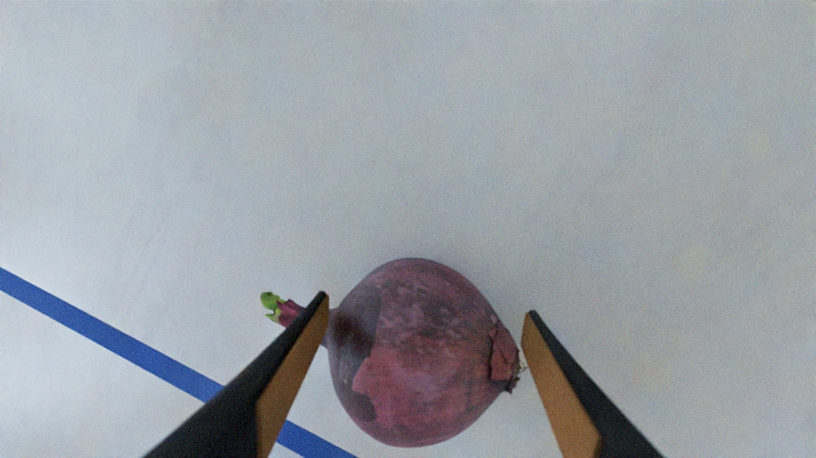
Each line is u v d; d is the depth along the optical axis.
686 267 0.175
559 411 0.116
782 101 0.160
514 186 0.190
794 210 0.163
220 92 0.225
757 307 0.170
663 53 0.168
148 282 0.254
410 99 0.198
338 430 0.230
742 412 0.176
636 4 0.169
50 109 0.258
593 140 0.179
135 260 0.254
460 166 0.195
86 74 0.247
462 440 0.211
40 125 0.262
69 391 0.283
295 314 0.181
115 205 0.253
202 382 0.251
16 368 0.295
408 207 0.204
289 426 0.238
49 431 0.294
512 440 0.204
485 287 0.199
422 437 0.144
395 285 0.149
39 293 0.280
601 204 0.181
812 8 0.154
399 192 0.205
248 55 0.218
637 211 0.178
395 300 0.144
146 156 0.243
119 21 0.237
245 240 0.232
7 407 0.302
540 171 0.186
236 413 0.090
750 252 0.169
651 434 0.187
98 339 0.270
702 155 0.169
